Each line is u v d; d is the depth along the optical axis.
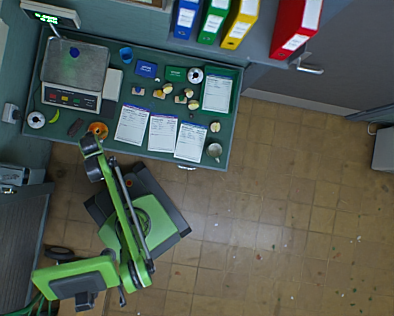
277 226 2.913
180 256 2.822
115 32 1.992
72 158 2.746
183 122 2.098
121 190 2.545
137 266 1.429
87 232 2.748
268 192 2.911
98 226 2.758
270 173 2.916
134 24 1.835
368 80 2.059
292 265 2.920
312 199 2.950
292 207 2.930
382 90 2.187
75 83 1.942
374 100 2.415
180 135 2.095
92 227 2.753
